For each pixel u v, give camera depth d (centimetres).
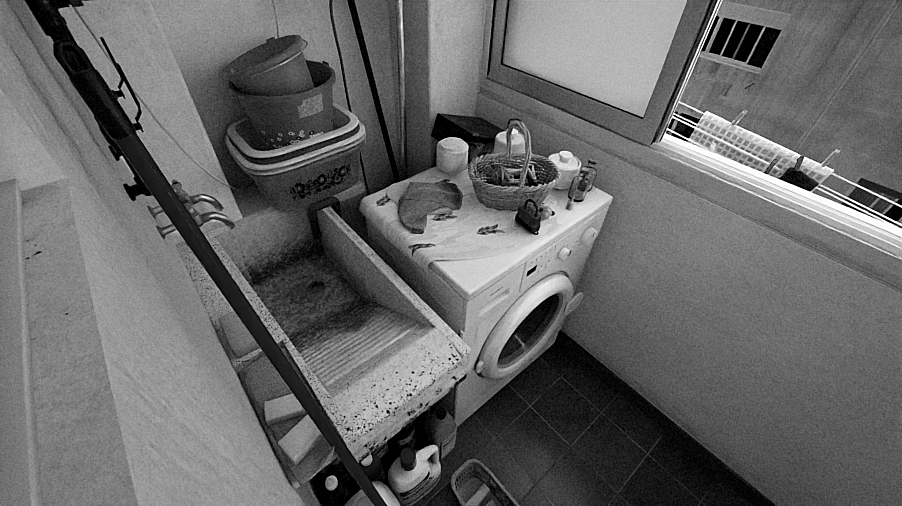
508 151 116.2
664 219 114.5
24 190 30.8
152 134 93.6
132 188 67.1
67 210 29.0
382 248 120.5
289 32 118.9
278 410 75.1
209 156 104.8
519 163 119.0
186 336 47.9
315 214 121.8
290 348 87.3
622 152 116.9
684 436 143.4
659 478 138.2
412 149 162.5
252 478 40.1
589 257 143.8
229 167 129.3
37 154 30.3
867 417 94.7
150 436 20.4
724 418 127.8
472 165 112.7
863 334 88.2
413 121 152.8
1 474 15.1
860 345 89.6
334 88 138.1
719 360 120.1
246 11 108.9
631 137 113.4
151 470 18.4
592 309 154.3
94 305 22.8
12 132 28.7
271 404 75.9
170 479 19.9
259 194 129.1
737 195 97.5
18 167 29.9
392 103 157.4
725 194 99.5
